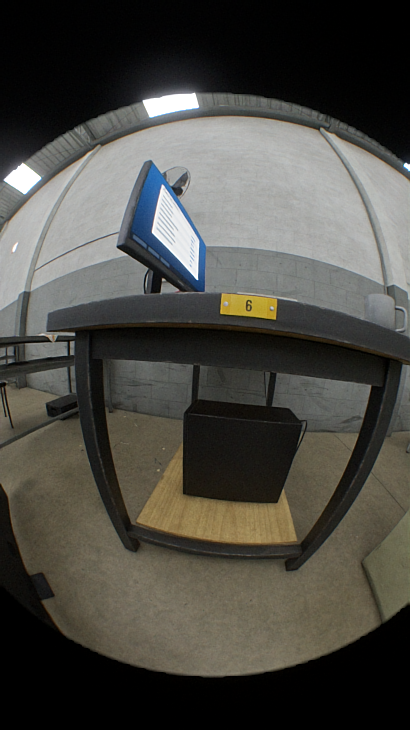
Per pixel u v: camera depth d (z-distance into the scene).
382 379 0.254
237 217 1.380
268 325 0.212
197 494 0.626
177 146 1.025
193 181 1.278
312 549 0.354
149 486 0.881
